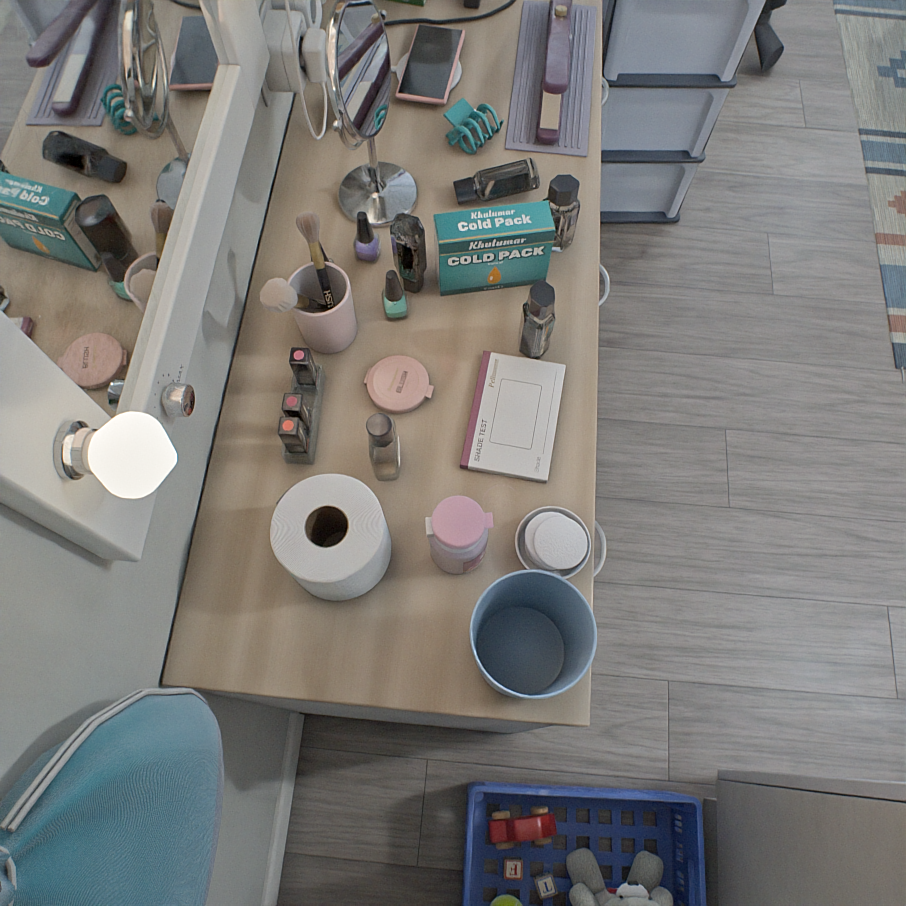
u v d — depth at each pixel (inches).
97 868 19.00
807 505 64.25
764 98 82.09
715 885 51.30
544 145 40.58
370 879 53.69
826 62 84.29
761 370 69.20
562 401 34.89
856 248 74.41
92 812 19.26
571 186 34.03
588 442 34.11
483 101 41.97
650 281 72.91
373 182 38.23
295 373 33.22
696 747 56.98
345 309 33.19
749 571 62.11
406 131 41.15
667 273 73.26
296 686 30.15
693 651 59.70
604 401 68.05
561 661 30.32
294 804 55.60
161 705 24.06
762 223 75.56
